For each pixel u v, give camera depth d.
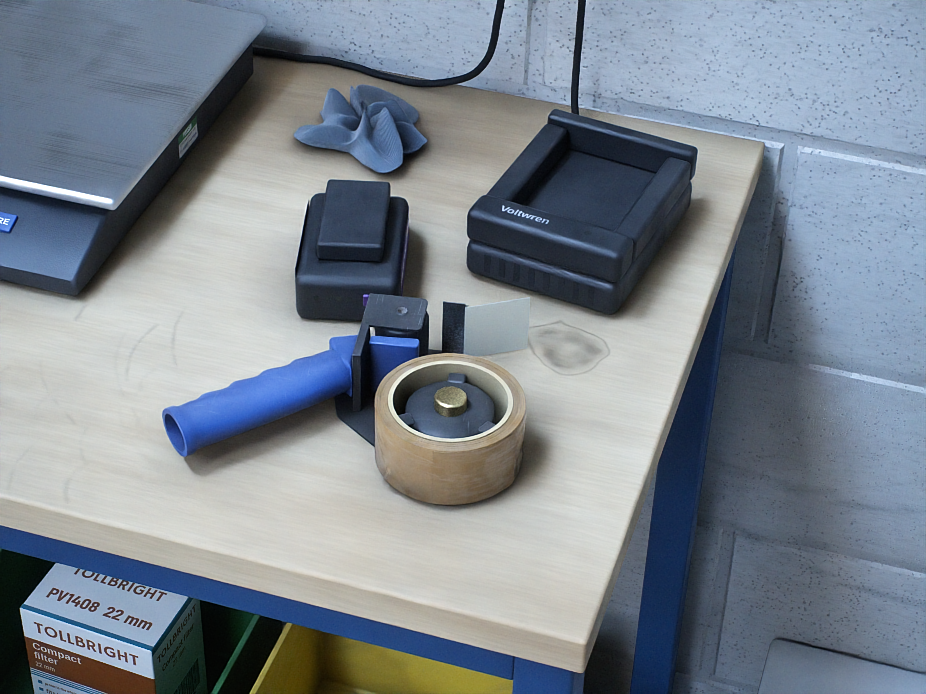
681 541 1.824
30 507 1.237
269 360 1.353
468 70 1.652
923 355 1.685
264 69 1.666
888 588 1.863
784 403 1.765
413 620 1.187
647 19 1.569
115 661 1.894
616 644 2.031
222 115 1.606
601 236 1.375
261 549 1.206
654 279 1.440
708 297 1.425
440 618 1.178
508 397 1.247
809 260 1.662
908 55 1.516
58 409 1.307
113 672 1.907
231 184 1.526
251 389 1.263
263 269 1.438
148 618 1.896
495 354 1.365
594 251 1.366
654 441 1.296
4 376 1.333
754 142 1.593
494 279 1.427
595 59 1.607
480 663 1.229
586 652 1.159
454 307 1.331
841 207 1.620
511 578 1.191
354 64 1.665
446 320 1.339
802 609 1.915
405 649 1.244
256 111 1.612
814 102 1.567
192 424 1.238
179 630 1.917
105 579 1.936
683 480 1.776
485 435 1.218
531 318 1.399
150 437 1.286
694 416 1.726
